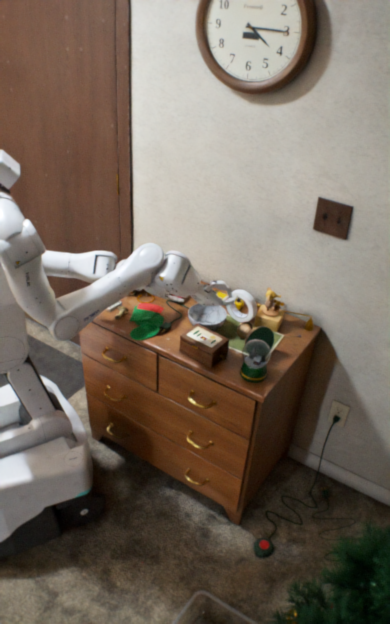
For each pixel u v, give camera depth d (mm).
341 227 1606
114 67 1824
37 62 2028
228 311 1837
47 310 1296
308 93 1472
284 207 1699
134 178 2020
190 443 1756
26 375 1631
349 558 1040
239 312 1834
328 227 1633
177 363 1676
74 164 2178
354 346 1787
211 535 1896
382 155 1432
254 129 1629
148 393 1839
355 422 1937
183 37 1613
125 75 1798
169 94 1748
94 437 2263
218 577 1753
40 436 1753
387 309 1647
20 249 1170
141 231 2131
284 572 1773
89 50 1851
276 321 1757
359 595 1014
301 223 1690
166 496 2037
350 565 1051
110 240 2266
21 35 2009
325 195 1594
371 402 1851
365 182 1499
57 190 2319
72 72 1948
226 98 1633
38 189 2395
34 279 1229
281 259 1800
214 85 1634
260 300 1938
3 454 1705
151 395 1834
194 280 1475
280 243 1773
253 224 1801
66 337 1370
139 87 1804
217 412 1667
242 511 1894
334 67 1392
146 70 1754
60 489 1695
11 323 1465
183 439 1846
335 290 1731
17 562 1758
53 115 2115
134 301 1911
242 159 1706
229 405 1617
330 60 1388
